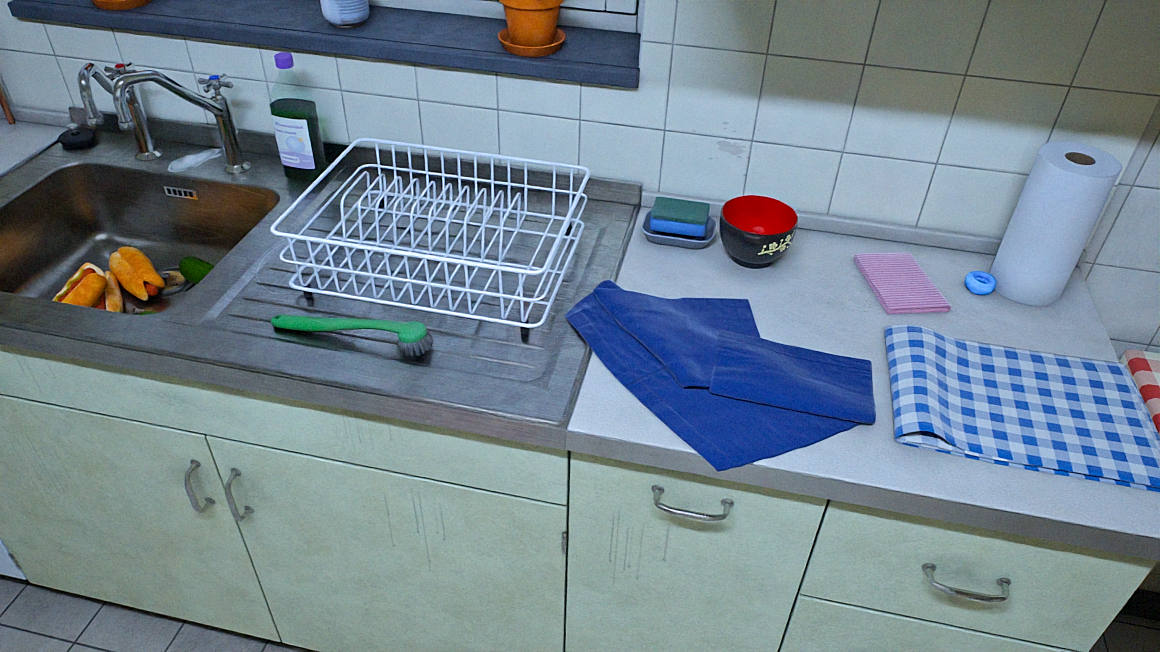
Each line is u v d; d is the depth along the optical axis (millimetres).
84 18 1541
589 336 1221
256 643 1808
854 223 1452
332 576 1492
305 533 1425
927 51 1264
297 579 1526
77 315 1244
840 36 1279
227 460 1343
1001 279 1335
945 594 1154
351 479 1299
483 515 1280
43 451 1451
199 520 1476
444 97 1493
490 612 1448
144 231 1675
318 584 1520
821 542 1146
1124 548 996
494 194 1550
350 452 1258
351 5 1461
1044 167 1215
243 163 1592
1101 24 1189
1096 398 1147
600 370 1178
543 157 1523
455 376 1160
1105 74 1228
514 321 1268
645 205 1523
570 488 1195
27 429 1419
